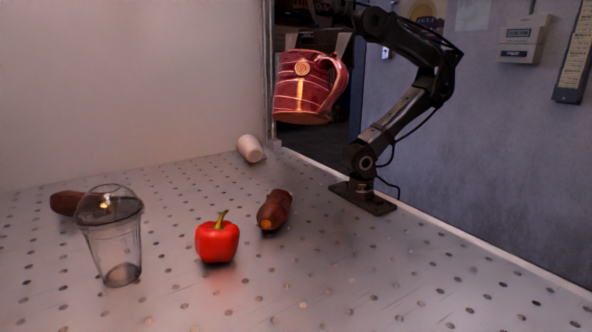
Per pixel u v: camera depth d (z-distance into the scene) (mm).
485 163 2164
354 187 827
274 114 522
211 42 1083
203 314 491
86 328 465
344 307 506
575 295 535
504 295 533
